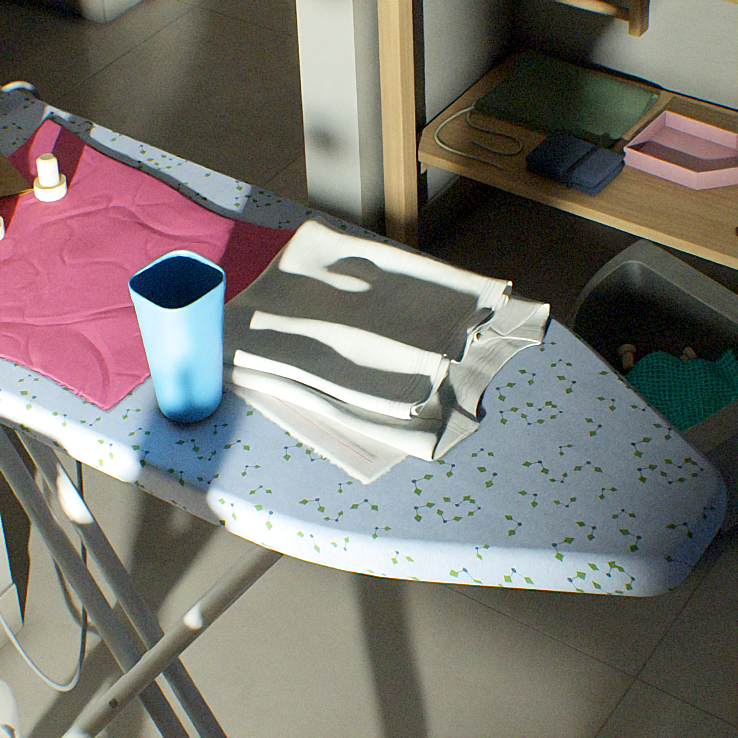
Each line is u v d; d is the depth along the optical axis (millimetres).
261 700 2418
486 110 3166
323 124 3030
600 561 1209
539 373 1372
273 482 1287
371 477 1284
